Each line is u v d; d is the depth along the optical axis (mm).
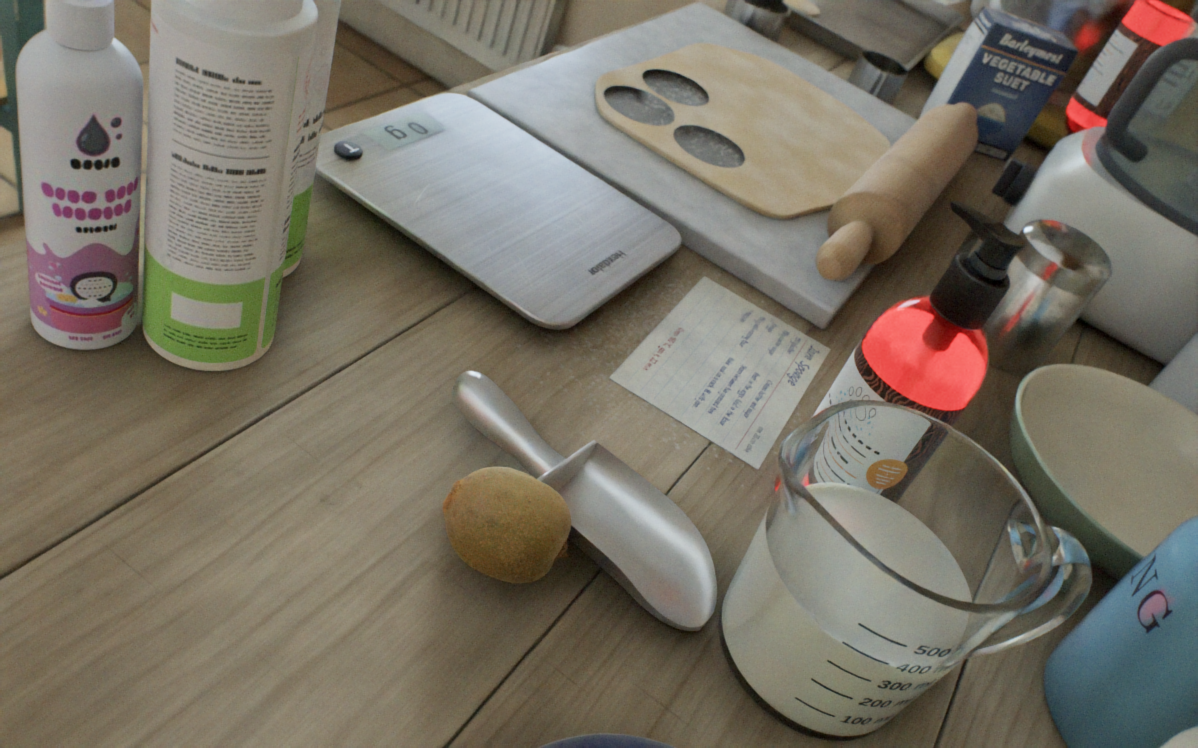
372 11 2706
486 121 721
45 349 464
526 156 702
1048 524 609
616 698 423
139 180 437
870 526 452
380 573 432
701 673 446
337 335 533
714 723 429
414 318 564
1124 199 764
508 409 490
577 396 558
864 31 1225
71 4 374
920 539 456
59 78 384
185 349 473
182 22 374
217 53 379
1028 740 478
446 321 571
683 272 689
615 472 497
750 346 648
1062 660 496
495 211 638
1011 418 610
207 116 396
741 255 696
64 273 439
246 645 388
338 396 501
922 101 1108
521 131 727
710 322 653
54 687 354
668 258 697
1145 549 607
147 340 484
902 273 791
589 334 604
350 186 607
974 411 676
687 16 1018
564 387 561
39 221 425
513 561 424
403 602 425
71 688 356
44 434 430
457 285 598
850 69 1111
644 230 679
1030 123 1019
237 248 441
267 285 470
